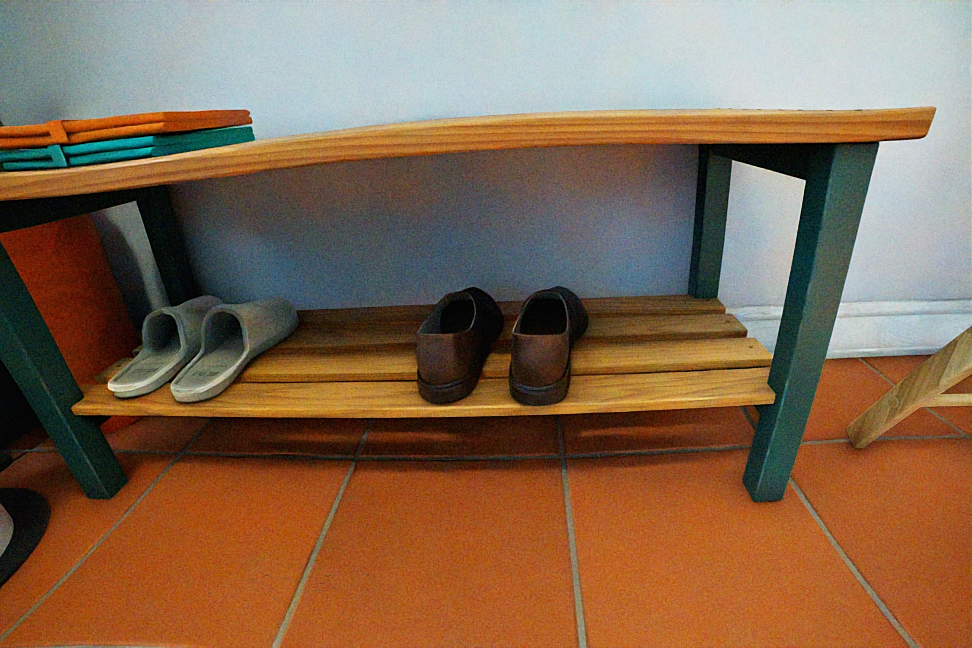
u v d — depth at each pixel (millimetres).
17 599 494
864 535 489
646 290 823
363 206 790
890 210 728
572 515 569
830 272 420
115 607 475
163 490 642
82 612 473
